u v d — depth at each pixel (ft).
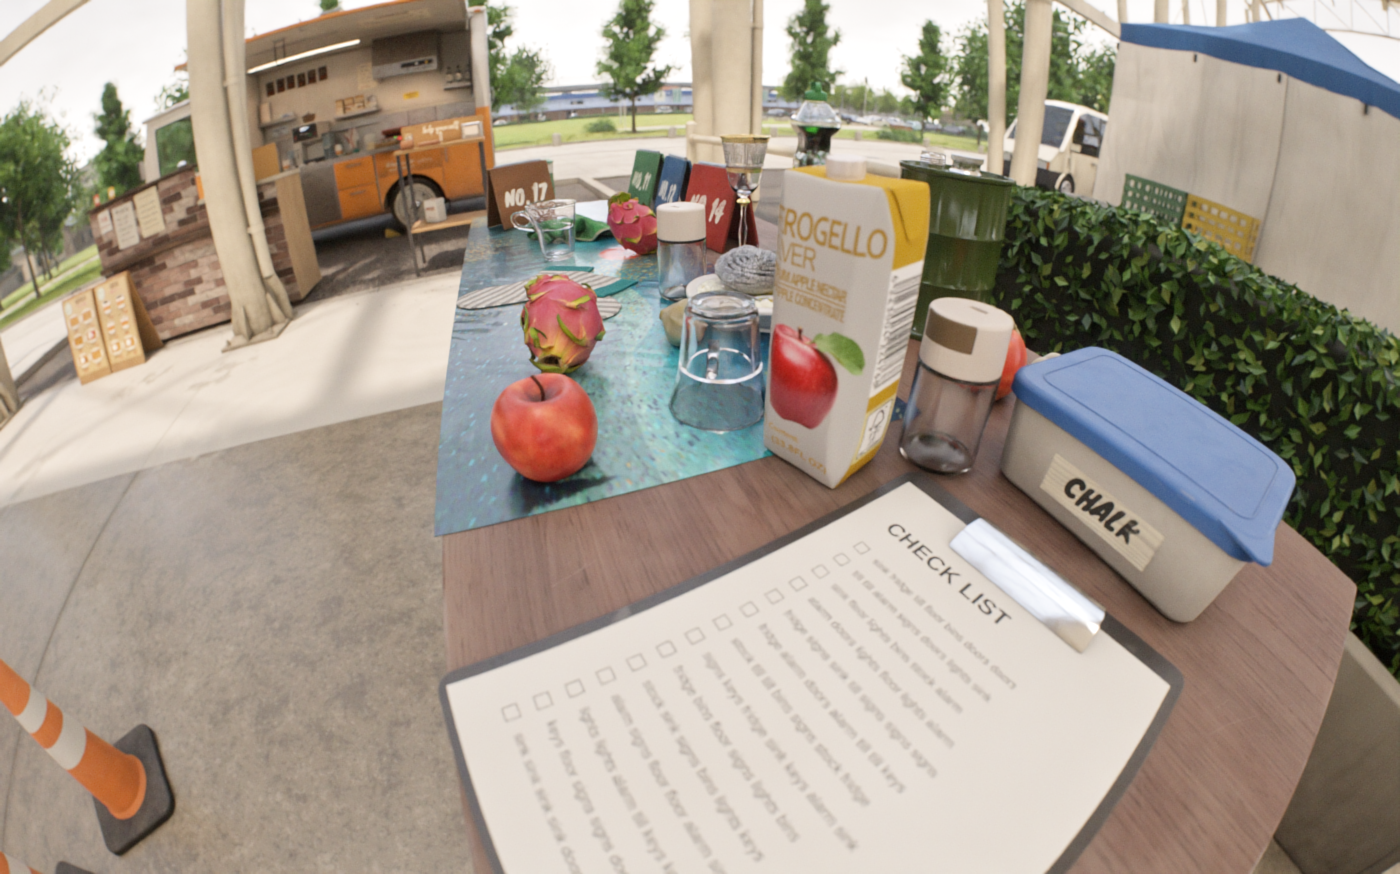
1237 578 0.728
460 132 10.128
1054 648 0.681
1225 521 0.564
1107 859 0.372
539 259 2.603
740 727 0.621
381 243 13.691
